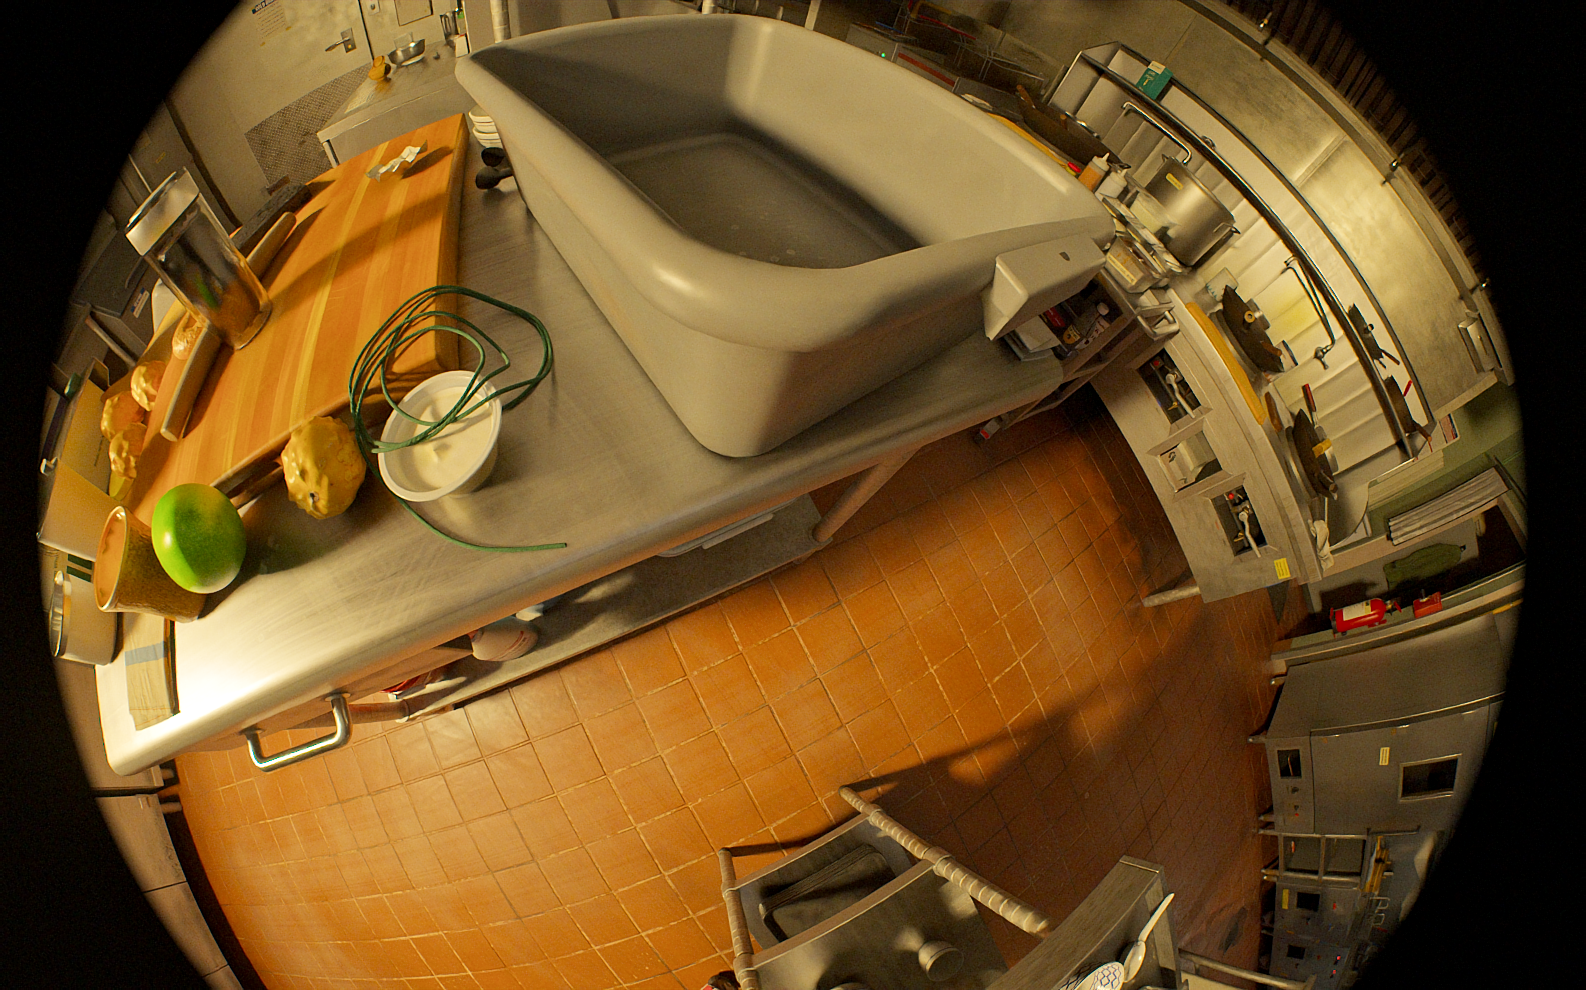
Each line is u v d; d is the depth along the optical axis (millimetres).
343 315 206
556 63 232
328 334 198
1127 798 1129
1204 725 1308
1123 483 1650
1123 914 230
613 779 922
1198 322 844
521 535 228
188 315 136
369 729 783
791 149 392
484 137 316
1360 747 608
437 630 207
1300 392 989
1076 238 167
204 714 111
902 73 253
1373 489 1358
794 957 439
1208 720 1322
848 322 110
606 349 283
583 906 766
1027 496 1480
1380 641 800
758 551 960
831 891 679
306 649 166
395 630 192
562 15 318
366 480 214
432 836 729
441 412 211
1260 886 993
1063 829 1057
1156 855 1048
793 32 281
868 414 305
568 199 115
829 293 104
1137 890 246
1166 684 1337
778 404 197
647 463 260
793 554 973
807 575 1212
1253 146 677
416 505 218
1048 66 1102
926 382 329
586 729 955
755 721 1047
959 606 1270
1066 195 231
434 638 211
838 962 443
